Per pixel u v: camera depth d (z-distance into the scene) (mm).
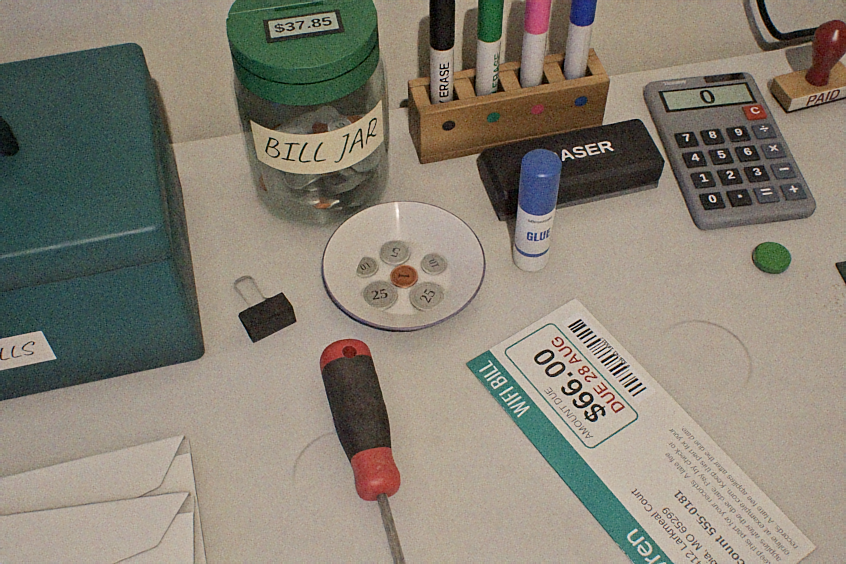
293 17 631
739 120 767
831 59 754
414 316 660
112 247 551
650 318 672
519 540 579
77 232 546
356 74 627
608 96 802
